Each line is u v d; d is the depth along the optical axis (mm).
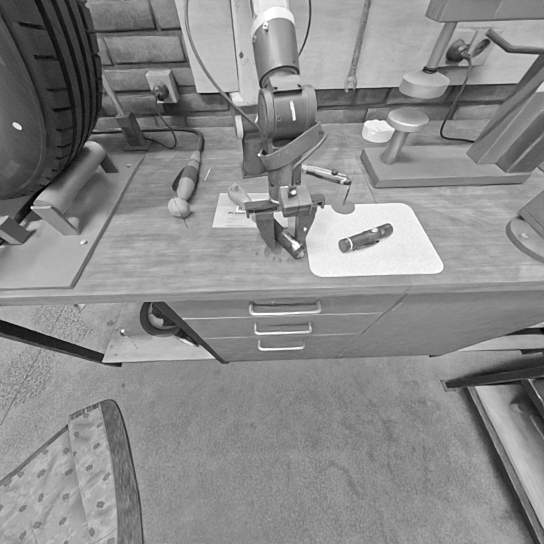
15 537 845
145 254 459
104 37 597
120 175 603
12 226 446
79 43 332
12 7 236
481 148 553
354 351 964
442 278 415
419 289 426
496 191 554
